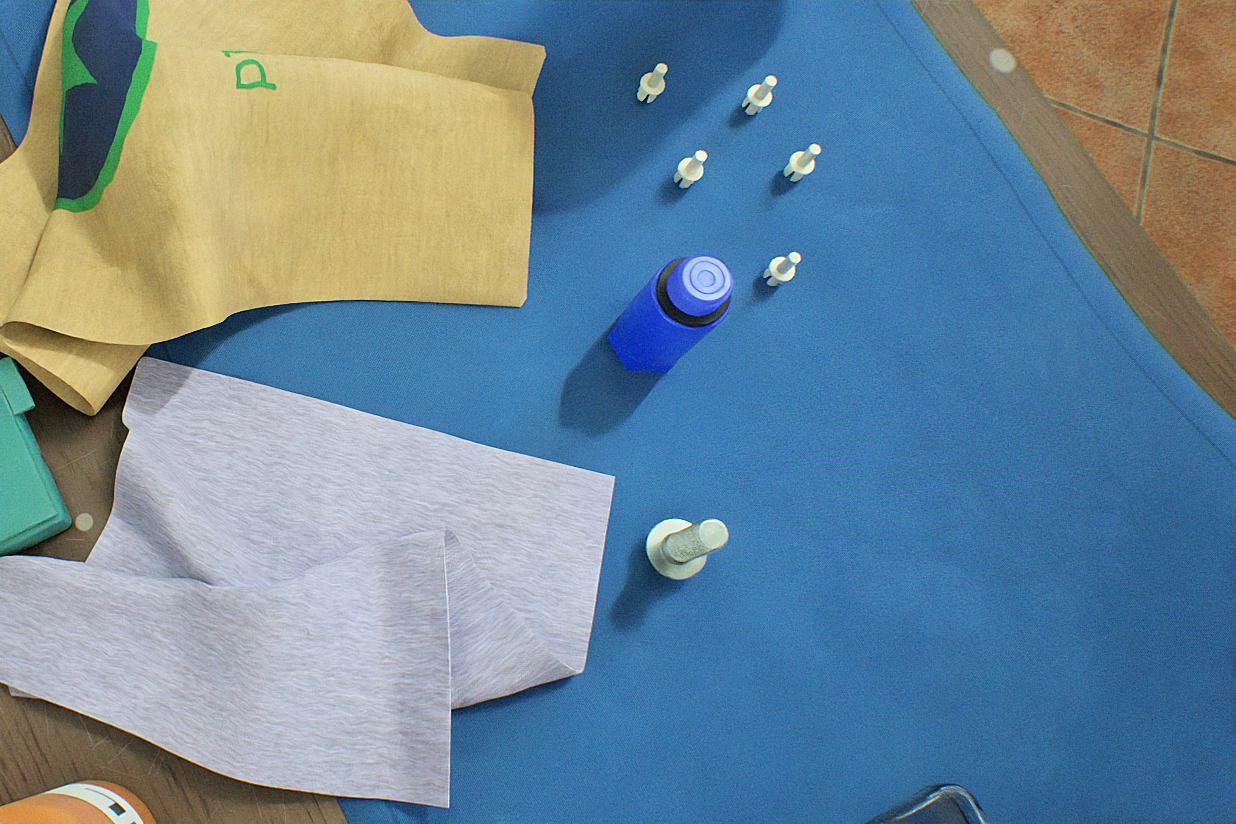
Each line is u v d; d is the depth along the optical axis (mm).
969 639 459
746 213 512
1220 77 1404
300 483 473
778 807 440
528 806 440
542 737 447
